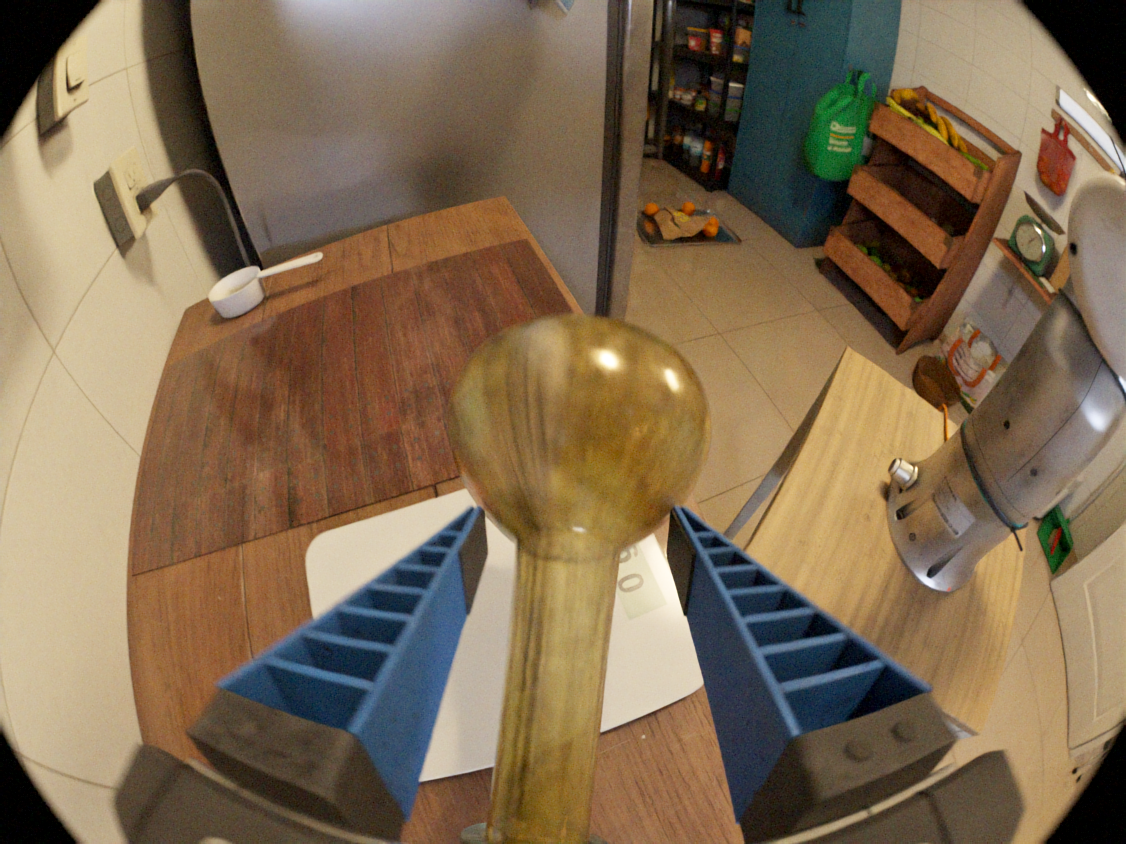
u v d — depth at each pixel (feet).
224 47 0.881
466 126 1.793
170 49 0.835
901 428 1.421
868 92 4.321
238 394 1.185
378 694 0.183
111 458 0.883
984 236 3.741
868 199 4.788
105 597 0.675
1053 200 2.257
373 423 1.111
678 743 0.691
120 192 0.772
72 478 0.657
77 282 0.696
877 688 0.179
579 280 2.864
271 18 0.897
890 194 4.356
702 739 0.692
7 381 0.363
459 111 1.713
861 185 4.786
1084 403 0.426
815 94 4.781
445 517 0.908
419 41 1.336
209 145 1.688
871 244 6.100
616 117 2.015
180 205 1.434
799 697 0.180
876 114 3.872
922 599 1.037
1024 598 3.111
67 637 0.439
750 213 7.687
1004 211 3.398
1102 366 0.367
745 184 7.523
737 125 6.889
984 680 0.811
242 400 1.170
